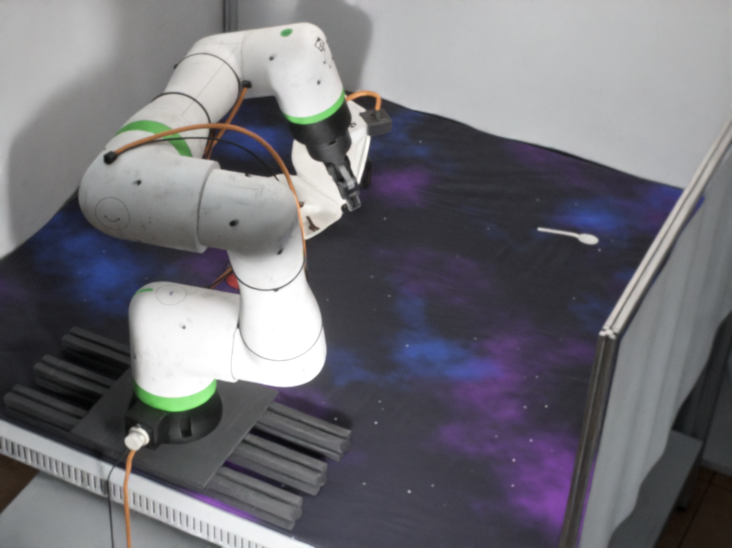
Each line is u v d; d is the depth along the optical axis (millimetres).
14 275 2983
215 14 3481
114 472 2600
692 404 3456
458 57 3318
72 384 2702
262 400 2666
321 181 3131
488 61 3279
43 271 2993
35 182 3024
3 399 2724
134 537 3255
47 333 2858
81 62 3053
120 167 2107
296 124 2513
